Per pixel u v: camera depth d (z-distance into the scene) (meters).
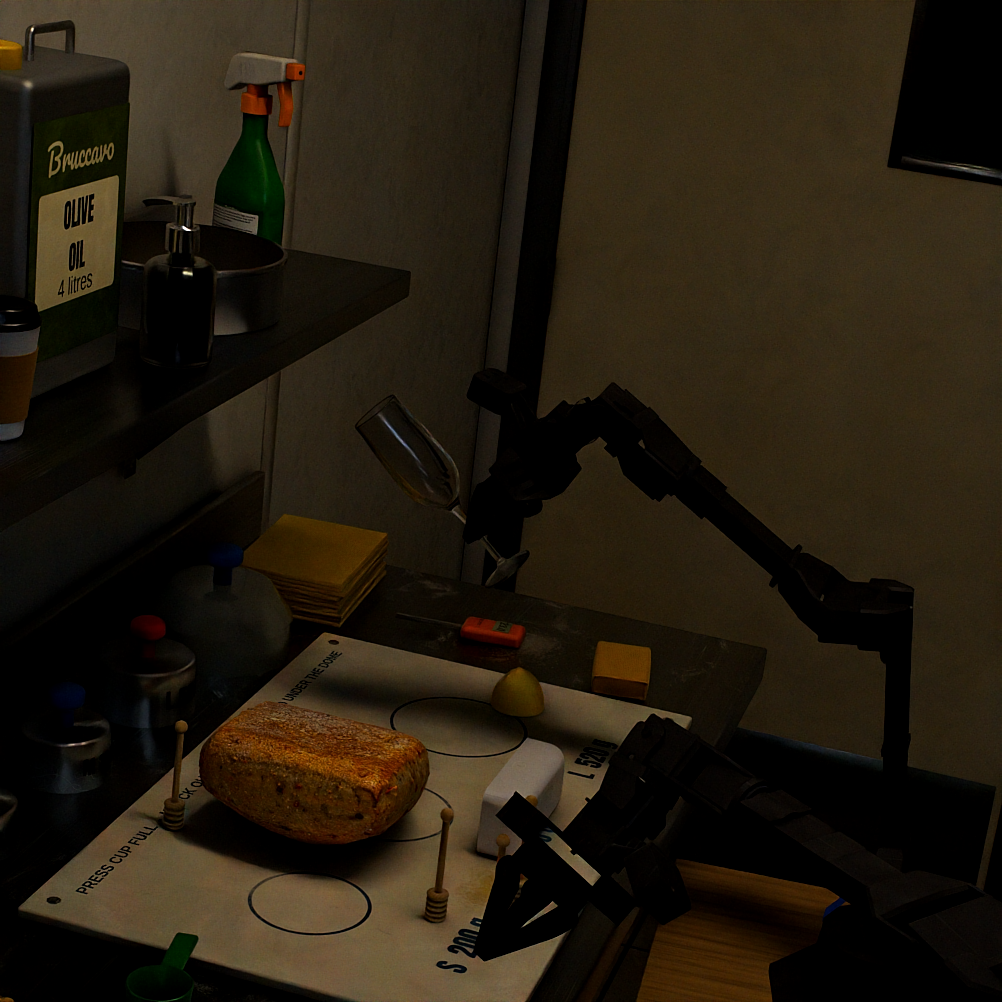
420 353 3.444
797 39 3.493
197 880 1.980
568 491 3.838
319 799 1.973
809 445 3.681
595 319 3.731
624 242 3.677
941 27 6.433
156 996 1.784
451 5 3.243
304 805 1.979
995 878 3.795
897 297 3.564
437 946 1.918
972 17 6.398
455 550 3.879
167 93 2.375
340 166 2.932
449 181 3.408
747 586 3.788
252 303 2.068
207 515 2.674
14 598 2.268
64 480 1.677
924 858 3.832
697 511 2.098
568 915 1.680
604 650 2.561
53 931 1.893
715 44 3.535
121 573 2.464
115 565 2.470
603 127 3.631
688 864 2.468
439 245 3.425
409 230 3.268
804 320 3.622
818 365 3.636
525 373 3.788
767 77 3.525
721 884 2.432
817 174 3.546
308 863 2.032
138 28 2.277
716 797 1.641
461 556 3.926
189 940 1.825
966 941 1.471
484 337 3.780
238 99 2.561
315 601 2.600
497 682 2.474
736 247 3.621
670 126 3.596
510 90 3.628
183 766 2.190
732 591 3.799
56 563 2.347
